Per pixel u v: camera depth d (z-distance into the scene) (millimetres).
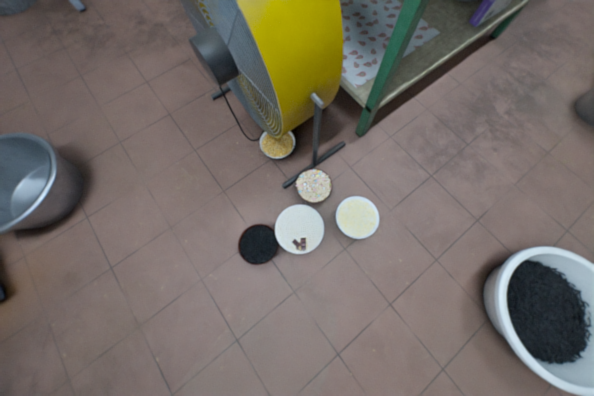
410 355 662
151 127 914
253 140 859
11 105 950
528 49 1049
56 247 762
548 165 858
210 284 725
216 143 890
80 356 662
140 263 745
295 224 689
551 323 649
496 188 829
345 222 735
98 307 703
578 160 865
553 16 1119
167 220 792
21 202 810
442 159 867
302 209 714
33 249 760
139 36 1077
